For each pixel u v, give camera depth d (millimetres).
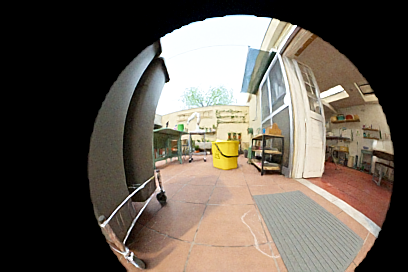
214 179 1006
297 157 1041
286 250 226
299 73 693
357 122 1307
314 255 160
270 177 1107
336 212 344
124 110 90
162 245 190
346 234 158
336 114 2359
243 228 372
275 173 1281
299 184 865
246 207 538
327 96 2013
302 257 174
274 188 802
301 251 202
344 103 1488
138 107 171
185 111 3749
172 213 401
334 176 1065
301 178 1049
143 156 282
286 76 754
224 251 245
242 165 1790
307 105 825
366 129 908
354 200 363
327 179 955
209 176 1100
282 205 532
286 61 682
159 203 453
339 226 232
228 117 4057
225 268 174
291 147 989
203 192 700
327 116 2988
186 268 139
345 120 1827
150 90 192
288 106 934
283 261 184
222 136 4241
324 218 334
